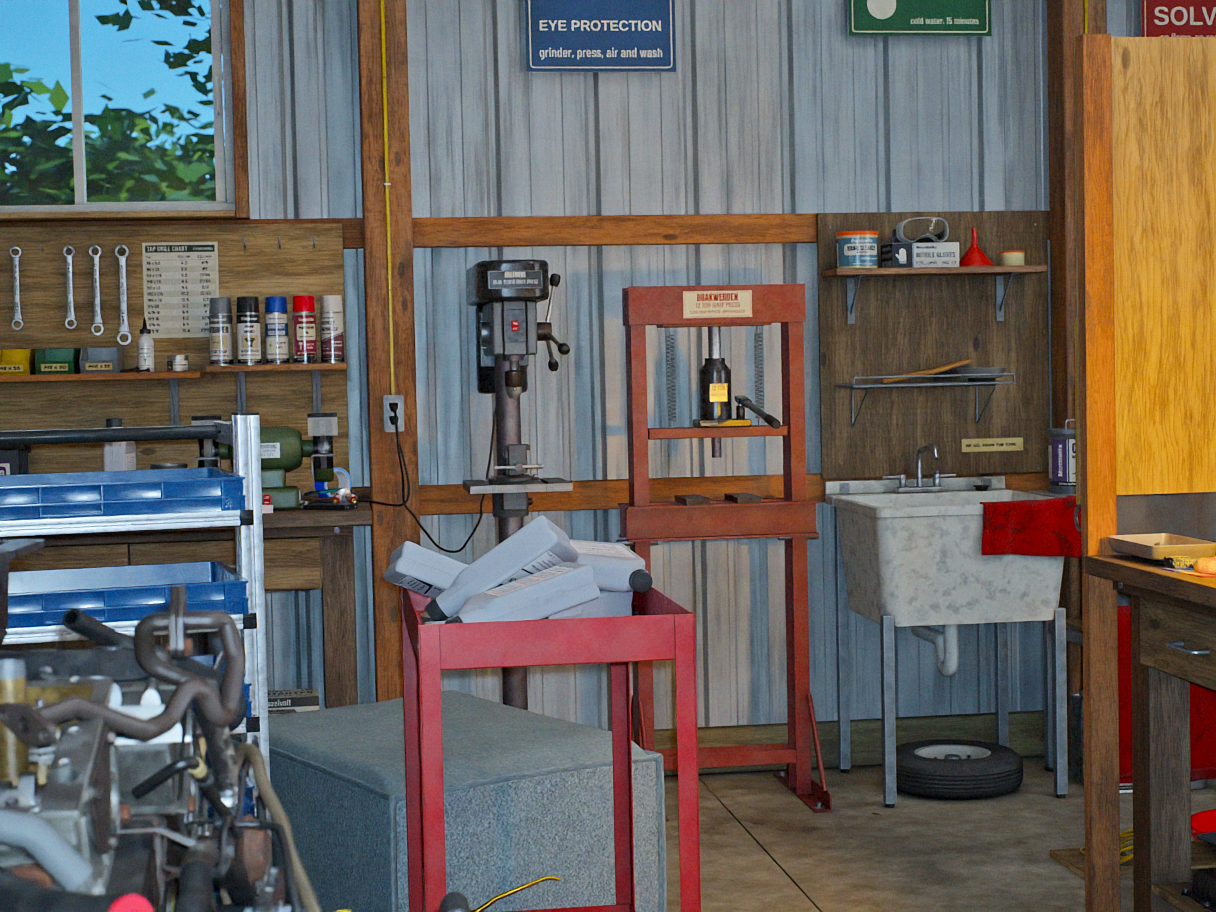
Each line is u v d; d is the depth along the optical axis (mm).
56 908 1254
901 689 6104
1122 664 4119
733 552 6011
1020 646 6156
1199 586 3501
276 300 5612
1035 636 6162
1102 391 4024
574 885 4144
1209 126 4075
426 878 3103
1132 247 4061
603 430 5944
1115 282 4059
